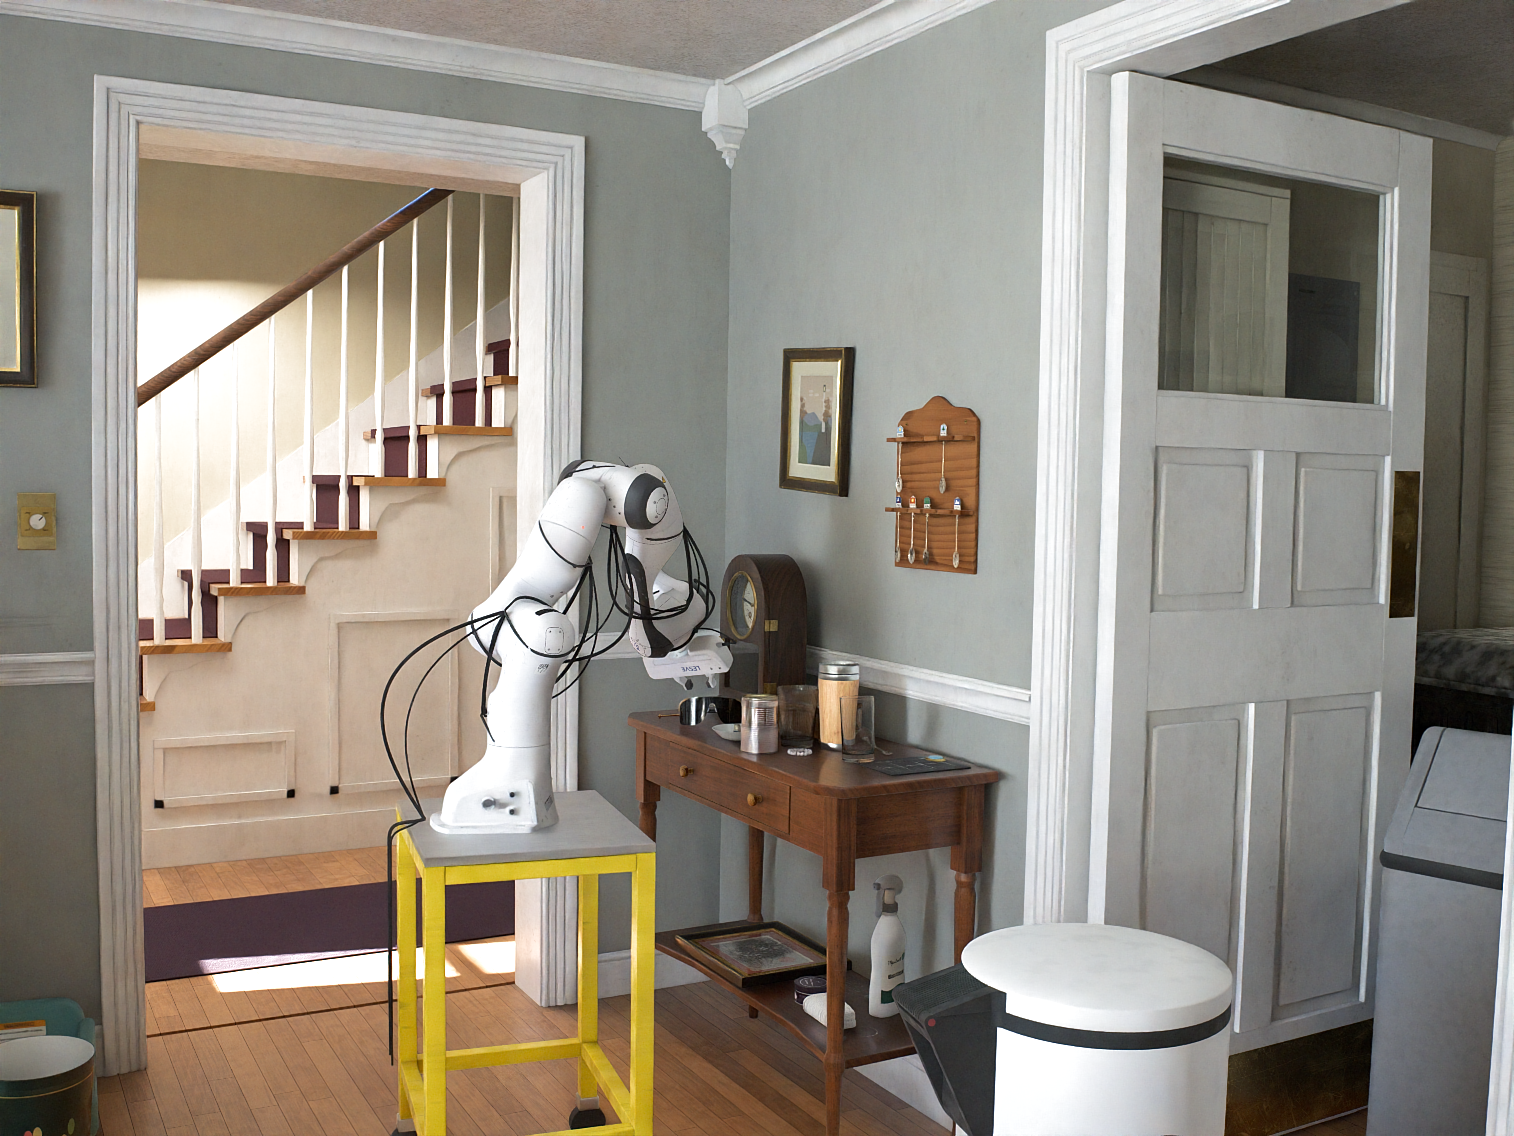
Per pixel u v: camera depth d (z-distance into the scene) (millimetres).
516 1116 2940
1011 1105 1761
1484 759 2691
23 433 2940
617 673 3623
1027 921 2683
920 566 2981
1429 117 3750
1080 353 2566
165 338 5584
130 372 3023
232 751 4849
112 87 2966
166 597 5627
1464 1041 2597
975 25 2811
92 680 3028
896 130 3052
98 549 3007
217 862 4831
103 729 3031
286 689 4926
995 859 2795
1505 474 3940
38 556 2968
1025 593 2708
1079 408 2572
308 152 3277
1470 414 3891
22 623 2960
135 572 3054
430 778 5179
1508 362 3925
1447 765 2727
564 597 3527
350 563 5008
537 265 3516
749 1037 3395
